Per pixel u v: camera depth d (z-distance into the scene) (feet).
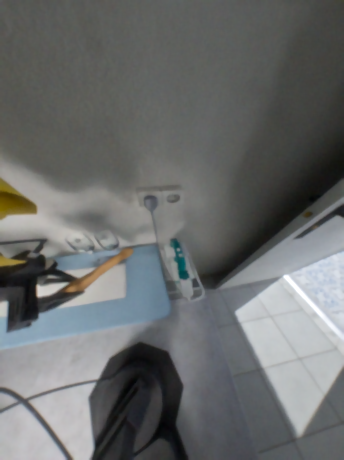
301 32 0.721
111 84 0.763
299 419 2.492
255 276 3.585
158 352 1.282
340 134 1.227
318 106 1.017
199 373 1.202
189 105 0.892
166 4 0.598
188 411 1.051
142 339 1.373
